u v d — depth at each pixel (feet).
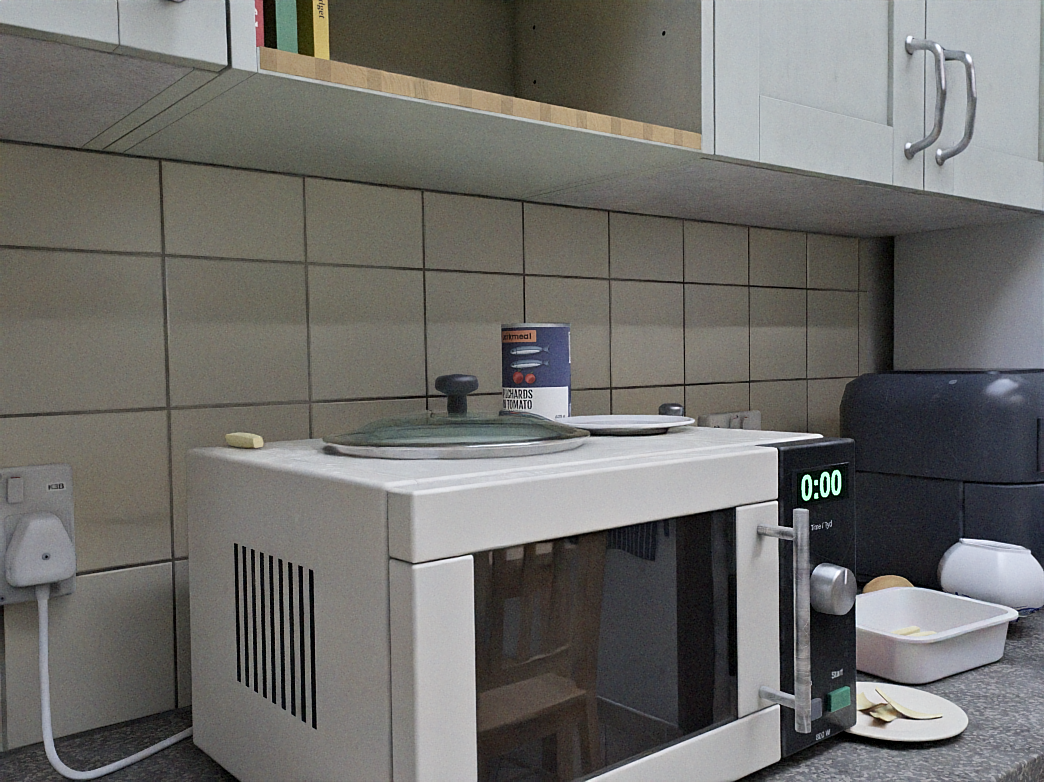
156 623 3.113
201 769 2.706
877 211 4.510
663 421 3.145
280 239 3.346
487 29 3.781
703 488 2.359
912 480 4.378
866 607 3.774
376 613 1.936
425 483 1.934
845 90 3.648
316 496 2.120
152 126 2.662
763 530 2.480
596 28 3.483
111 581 3.024
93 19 1.962
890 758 2.708
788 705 2.445
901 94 3.840
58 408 2.918
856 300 5.556
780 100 3.364
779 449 2.567
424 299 3.724
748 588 2.481
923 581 4.355
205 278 3.185
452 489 1.878
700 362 4.728
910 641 3.220
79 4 1.945
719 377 4.819
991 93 4.344
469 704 1.915
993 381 4.155
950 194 4.098
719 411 4.827
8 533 2.756
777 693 2.475
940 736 2.766
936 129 3.776
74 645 2.963
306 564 2.170
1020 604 3.736
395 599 1.877
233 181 3.238
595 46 3.491
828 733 2.723
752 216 4.591
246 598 2.435
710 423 4.651
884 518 4.500
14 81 2.232
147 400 3.080
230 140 2.839
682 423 2.935
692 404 4.700
